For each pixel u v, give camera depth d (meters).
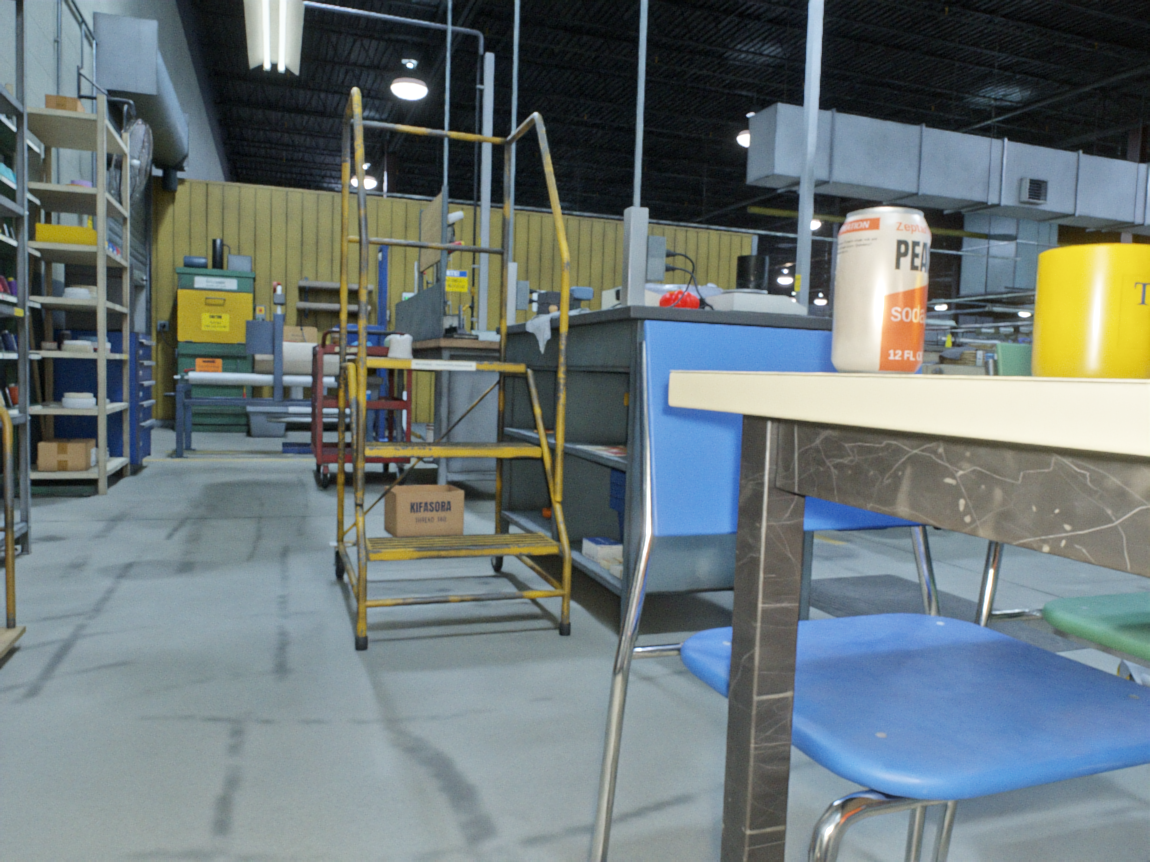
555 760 1.621
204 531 3.681
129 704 1.807
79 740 1.627
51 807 1.379
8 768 1.504
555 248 10.577
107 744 1.615
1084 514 0.418
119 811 1.376
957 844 1.366
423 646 2.261
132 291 5.265
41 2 4.957
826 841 0.635
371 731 1.720
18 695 1.830
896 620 1.049
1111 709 0.775
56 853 1.251
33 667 1.999
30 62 4.760
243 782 1.490
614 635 2.416
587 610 2.663
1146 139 17.328
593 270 10.766
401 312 5.905
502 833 1.356
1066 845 1.372
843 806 0.645
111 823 1.340
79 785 1.455
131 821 1.348
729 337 1.046
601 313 2.421
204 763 1.554
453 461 4.680
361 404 2.255
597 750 1.670
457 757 1.619
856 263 0.624
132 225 8.034
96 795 1.424
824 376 0.526
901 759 0.661
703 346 1.032
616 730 0.995
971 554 3.763
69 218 5.722
